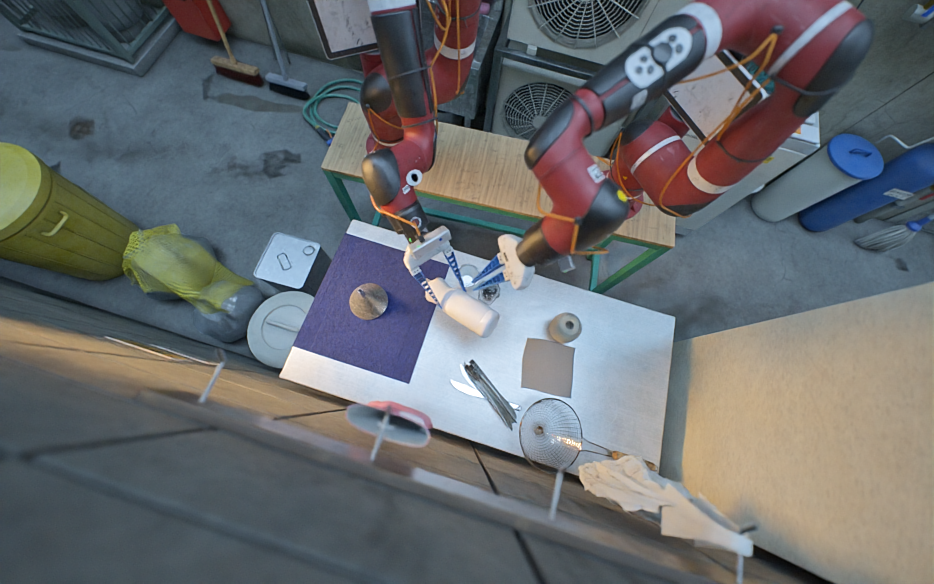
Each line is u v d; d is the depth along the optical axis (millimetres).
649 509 579
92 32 2102
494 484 637
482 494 460
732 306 2018
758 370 865
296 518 269
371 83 907
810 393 724
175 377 660
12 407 303
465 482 571
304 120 2272
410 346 1056
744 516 785
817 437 685
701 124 831
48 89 2243
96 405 374
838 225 2233
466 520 390
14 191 1359
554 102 1702
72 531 180
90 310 1511
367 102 944
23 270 1868
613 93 503
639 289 2021
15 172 1384
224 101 2286
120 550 177
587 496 833
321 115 2292
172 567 177
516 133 2038
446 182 1237
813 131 1349
